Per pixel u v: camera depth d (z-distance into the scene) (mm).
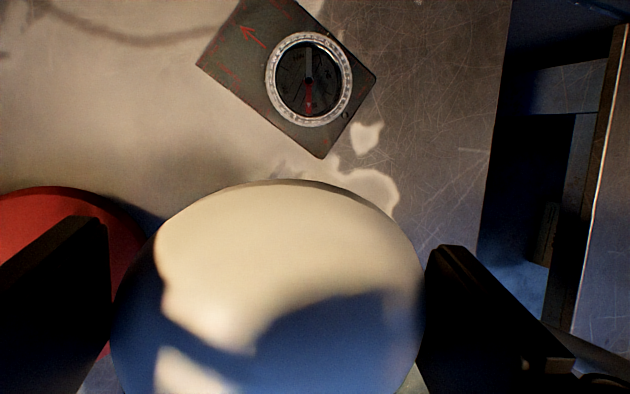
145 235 195
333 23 215
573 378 64
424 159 251
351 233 73
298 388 64
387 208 246
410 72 238
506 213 1113
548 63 459
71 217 78
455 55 248
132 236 179
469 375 71
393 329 71
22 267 60
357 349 67
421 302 78
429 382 87
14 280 56
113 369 199
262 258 68
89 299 77
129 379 73
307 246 69
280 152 215
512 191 1109
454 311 79
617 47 312
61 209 163
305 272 67
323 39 203
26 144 170
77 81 174
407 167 247
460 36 247
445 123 253
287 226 72
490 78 262
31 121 170
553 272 403
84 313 75
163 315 68
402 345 73
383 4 224
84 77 174
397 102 237
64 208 164
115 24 176
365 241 74
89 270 75
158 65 185
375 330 68
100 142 181
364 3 220
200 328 65
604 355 161
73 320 71
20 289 56
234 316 64
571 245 386
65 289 67
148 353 69
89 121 178
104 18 174
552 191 1172
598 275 340
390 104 236
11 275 57
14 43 163
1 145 167
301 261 68
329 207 77
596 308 346
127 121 184
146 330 70
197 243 72
